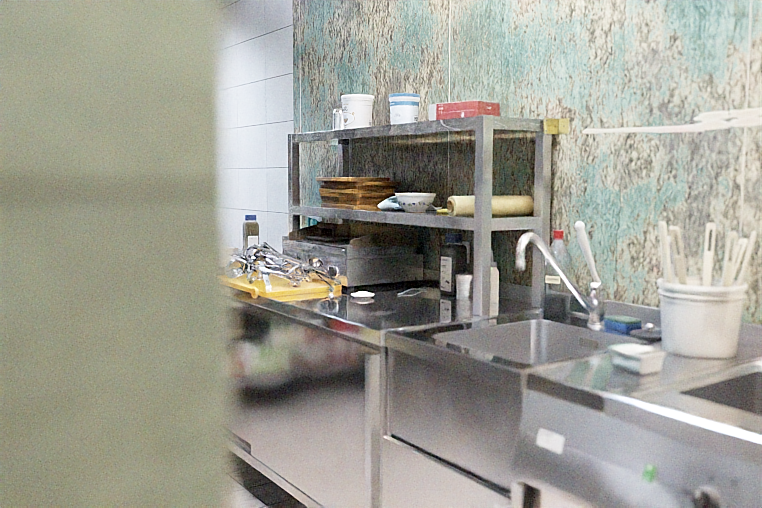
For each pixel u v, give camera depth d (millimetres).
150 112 372
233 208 4737
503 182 2734
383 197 3092
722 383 1687
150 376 383
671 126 2158
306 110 3900
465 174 2903
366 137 2886
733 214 2019
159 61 373
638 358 1674
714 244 1967
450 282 2786
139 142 370
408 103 2849
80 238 358
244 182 4577
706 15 2053
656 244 2220
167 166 379
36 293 349
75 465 365
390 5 3248
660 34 2172
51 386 356
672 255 1969
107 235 365
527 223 2475
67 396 361
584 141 2420
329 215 3131
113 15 358
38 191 346
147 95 371
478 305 2394
